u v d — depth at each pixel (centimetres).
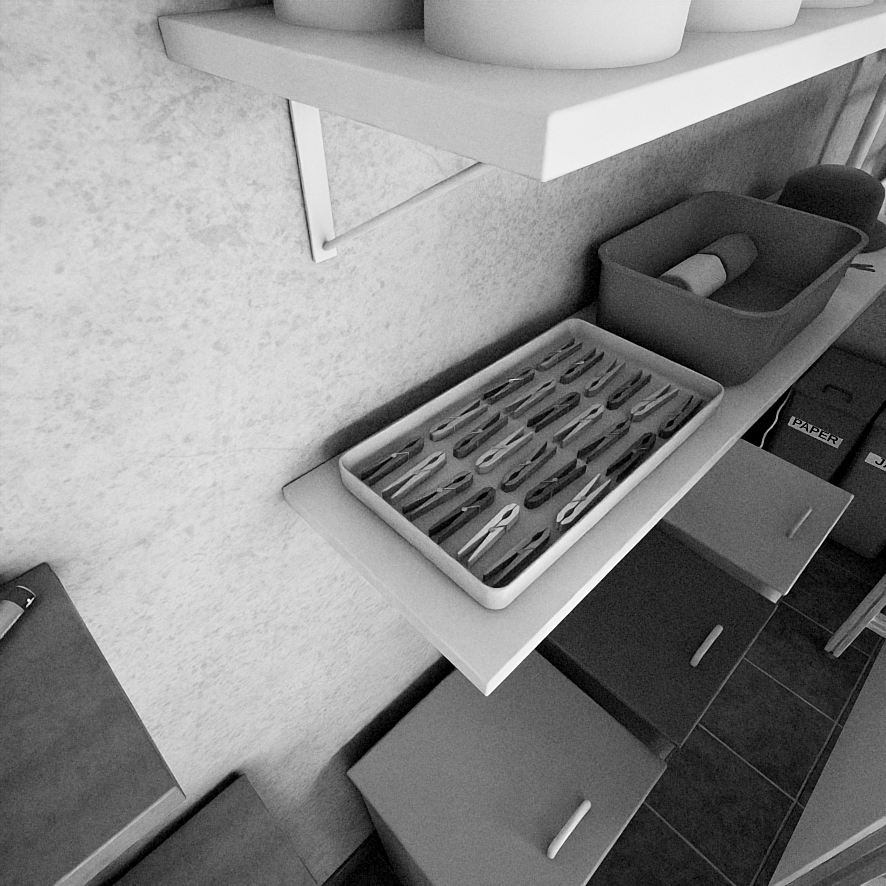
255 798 71.7
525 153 18.6
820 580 184.2
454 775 90.8
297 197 42.0
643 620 110.3
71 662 36.4
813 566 188.1
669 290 63.2
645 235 75.8
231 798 71.7
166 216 36.4
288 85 25.7
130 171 33.8
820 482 136.3
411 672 99.8
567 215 66.7
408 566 48.8
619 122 19.8
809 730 151.1
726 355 63.3
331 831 110.1
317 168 41.3
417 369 61.1
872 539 185.4
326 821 105.7
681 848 132.4
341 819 110.7
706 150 82.8
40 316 34.2
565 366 68.8
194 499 48.8
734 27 27.6
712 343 63.3
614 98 19.0
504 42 21.7
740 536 124.7
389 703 99.6
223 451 48.5
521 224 61.6
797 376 69.8
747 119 87.3
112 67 30.9
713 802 139.1
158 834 69.4
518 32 21.3
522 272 65.9
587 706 98.6
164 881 65.7
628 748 93.7
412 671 99.9
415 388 62.5
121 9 30.0
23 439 36.9
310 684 77.5
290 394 50.6
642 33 21.6
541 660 104.5
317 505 53.7
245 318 43.8
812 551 121.9
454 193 52.6
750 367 64.6
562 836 82.1
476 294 62.0
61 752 32.6
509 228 60.5
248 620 61.7
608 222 73.7
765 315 58.9
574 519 51.0
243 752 73.9
